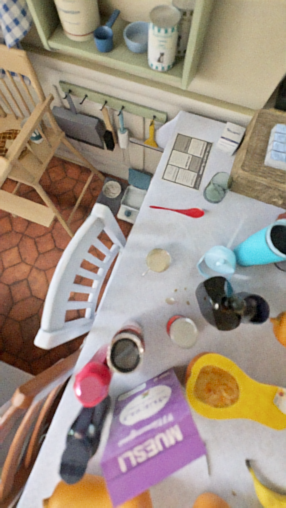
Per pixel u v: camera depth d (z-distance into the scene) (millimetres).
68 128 1182
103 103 986
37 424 701
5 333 1352
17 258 1479
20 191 1614
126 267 689
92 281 1434
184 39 597
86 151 1491
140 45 617
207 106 807
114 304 659
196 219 732
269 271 683
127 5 643
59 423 578
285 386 599
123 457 361
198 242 710
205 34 629
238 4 553
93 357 497
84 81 932
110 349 407
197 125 834
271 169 640
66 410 586
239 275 681
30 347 1330
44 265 1464
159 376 592
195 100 806
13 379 1087
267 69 661
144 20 662
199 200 750
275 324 592
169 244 709
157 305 659
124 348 412
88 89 958
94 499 473
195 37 506
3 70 863
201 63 715
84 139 1244
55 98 1099
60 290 524
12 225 1544
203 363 542
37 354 1319
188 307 656
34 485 544
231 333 636
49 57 870
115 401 563
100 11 684
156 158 1255
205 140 815
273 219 729
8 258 1479
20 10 669
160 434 369
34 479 547
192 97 809
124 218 1503
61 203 1586
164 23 523
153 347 628
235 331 637
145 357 621
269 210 738
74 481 369
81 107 1093
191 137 818
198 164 788
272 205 743
